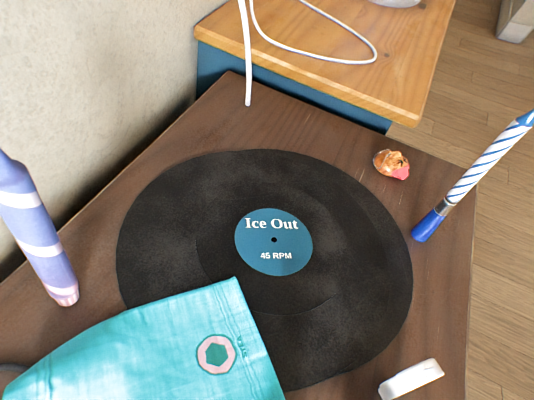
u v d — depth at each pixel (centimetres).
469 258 45.9
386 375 35.3
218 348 33.4
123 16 46.3
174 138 49.9
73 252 37.4
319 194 47.7
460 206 51.4
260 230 42.2
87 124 48.6
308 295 38.3
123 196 42.6
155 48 55.2
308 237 42.8
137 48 51.4
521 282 125.5
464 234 48.3
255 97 58.8
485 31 249.1
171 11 55.1
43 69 39.0
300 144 53.7
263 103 58.2
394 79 61.6
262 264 39.5
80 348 30.3
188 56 65.3
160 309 34.7
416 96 59.5
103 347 30.9
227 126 53.3
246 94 56.0
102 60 46.1
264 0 71.3
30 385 27.3
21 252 47.8
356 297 39.3
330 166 51.6
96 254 37.7
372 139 57.3
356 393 33.8
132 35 49.3
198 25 61.3
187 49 64.0
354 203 47.7
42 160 44.1
